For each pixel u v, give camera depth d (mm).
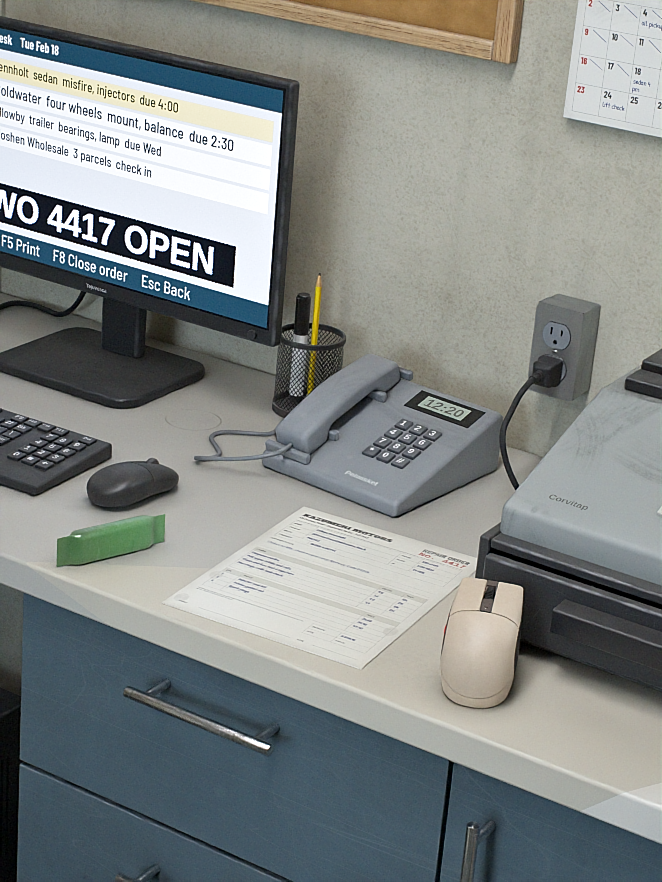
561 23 2132
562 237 2204
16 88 2357
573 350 2183
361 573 1964
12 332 2534
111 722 1970
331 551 2005
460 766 1748
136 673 1932
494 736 1694
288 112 2160
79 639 1961
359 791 1820
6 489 2084
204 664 1880
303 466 2158
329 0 2261
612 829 1680
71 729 2004
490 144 2220
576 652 1798
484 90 2205
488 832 1734
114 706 1961
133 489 2046
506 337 2280
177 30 2407
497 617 1737
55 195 2372
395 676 1777
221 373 2458
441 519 2103
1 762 2750
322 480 2143
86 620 1948
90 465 2146
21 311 2612
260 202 2212
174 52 2418
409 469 2133
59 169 2357
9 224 2424
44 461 2114
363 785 1815
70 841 2053
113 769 1988
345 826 1842
